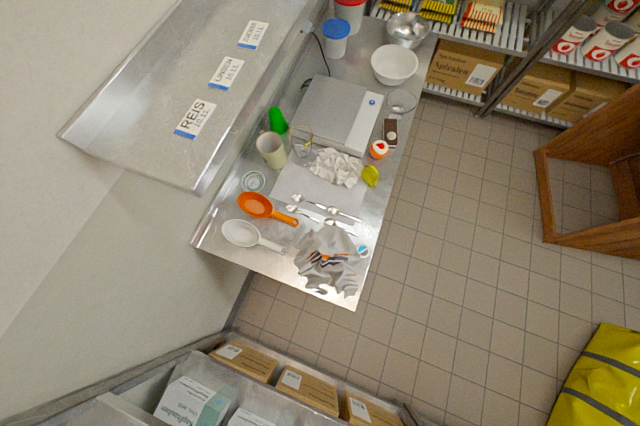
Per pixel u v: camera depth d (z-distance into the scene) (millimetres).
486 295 1625
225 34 532
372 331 1558
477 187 1902
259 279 1680
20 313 433
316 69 1160
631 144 1692
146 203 615
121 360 717
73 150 428
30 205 397
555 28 1398
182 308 943
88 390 589
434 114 2155
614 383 1249
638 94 1360
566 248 1727
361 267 835
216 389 948
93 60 412
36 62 349
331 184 944
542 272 1671
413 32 1208
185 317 987
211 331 1294
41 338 482
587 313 1578
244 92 474
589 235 1473
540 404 1414
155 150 429
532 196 1869
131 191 564
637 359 1256
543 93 1789
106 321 619
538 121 1956
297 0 570
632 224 1241
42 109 372
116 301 628
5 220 374
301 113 977
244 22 545
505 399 1424
